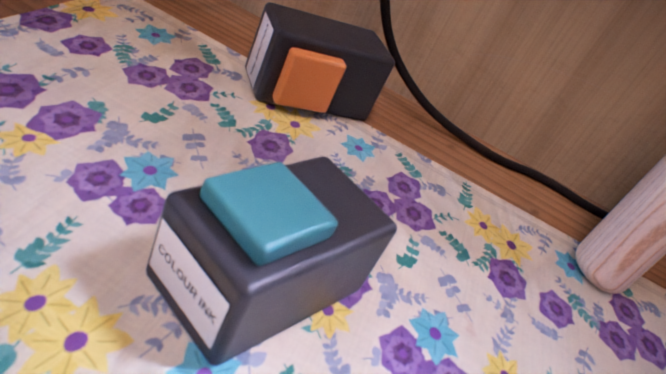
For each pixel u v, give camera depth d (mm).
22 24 252
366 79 290
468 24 338
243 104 275
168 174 213
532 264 267
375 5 350
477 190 303
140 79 255
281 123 275
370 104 302
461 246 255
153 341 156
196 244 147
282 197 157
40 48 243
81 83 235
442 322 210
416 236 247
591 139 347
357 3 353
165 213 154
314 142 274
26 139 197
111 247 176
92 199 188
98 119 222
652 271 315
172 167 217
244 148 246
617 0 307
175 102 252
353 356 181
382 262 223
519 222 294
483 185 314
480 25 336
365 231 174
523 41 332
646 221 246
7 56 229
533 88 343
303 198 161
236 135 252
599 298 268
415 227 252
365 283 210
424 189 281
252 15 370
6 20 249
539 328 231
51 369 139
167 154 222
